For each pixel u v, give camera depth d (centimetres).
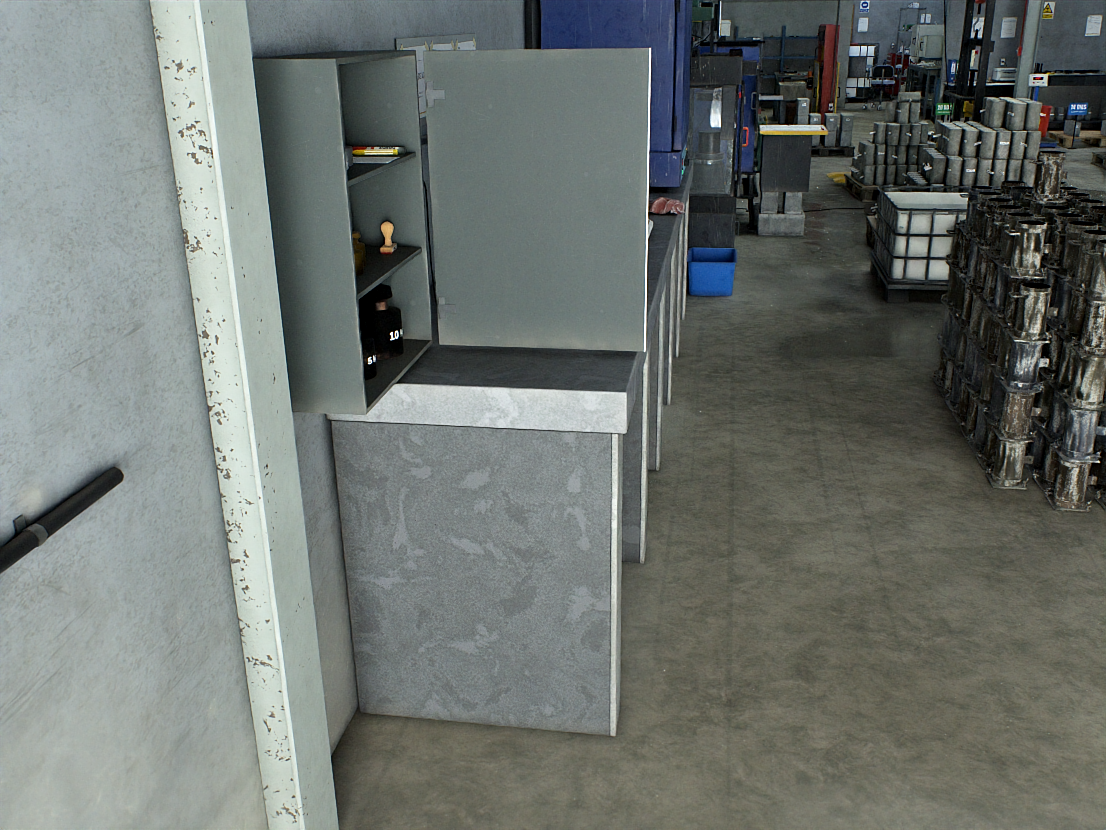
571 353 270.3
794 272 772.9
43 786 153.0
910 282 680.2
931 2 2359.3
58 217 150.6
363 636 278.6
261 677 218.3
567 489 253.0
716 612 334.0
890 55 2289.4
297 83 202.9
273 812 231.4
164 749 187.0
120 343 167.6
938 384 534.1
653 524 392.6
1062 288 407.1
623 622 329.3
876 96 2407.7
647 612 334.6
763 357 582.4
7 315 140.8
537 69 245.5
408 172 260.4
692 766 265.5
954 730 277.3
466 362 264.6
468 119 252.3
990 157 782.4
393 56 234.1
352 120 258.0
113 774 171.1
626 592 346.4
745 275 767.0
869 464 441.8
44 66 146.1
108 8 160.4
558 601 264.8
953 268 515.9
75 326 155.7
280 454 199.9
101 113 159.8
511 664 274.0
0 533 141.3
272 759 225.9
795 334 623.4
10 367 141.8
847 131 1380.6
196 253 186.1
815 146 1393.9
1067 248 402.0
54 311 150.7
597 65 243.0
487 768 266.0
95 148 158.7
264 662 216.7
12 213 140.9
